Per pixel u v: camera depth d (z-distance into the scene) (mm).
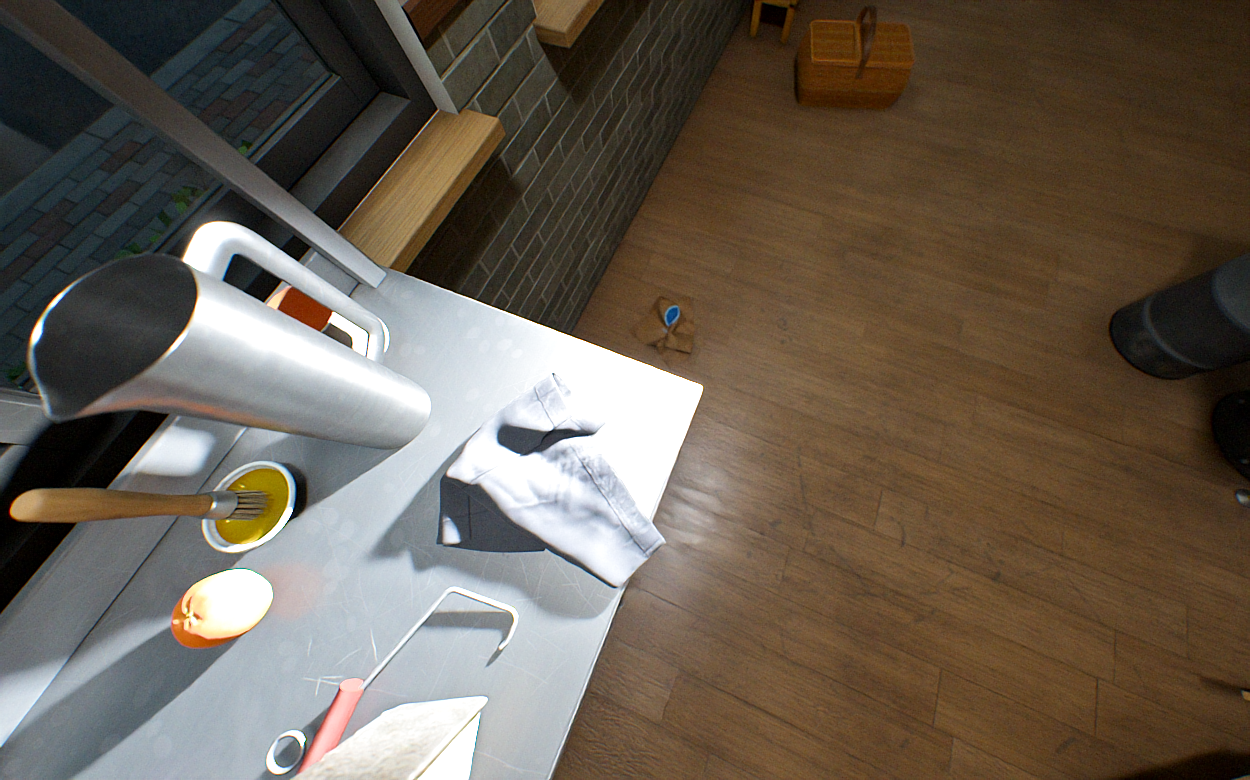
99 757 321
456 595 354
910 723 991
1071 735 974
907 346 1340
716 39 1722
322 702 329
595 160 1110
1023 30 1875
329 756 259
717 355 1348
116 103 257
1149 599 1068
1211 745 960
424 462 395
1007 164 1598
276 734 323
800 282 1437
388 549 368
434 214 579
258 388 243
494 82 678
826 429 1251
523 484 366
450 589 345
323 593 357
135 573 368
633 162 1364
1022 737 975
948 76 1782
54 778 317
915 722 992
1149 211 1500
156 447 348
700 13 1443
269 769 300
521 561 362
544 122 840
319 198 532
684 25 1345
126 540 352
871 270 1446
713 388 1308
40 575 313
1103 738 970
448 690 330
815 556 1127
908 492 1179
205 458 386
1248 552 1100
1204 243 1445
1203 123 1643
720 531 1157
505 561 362
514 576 358
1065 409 1251
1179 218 1485
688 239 1516
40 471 396
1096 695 1000
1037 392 1272
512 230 871
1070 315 1362
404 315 454
